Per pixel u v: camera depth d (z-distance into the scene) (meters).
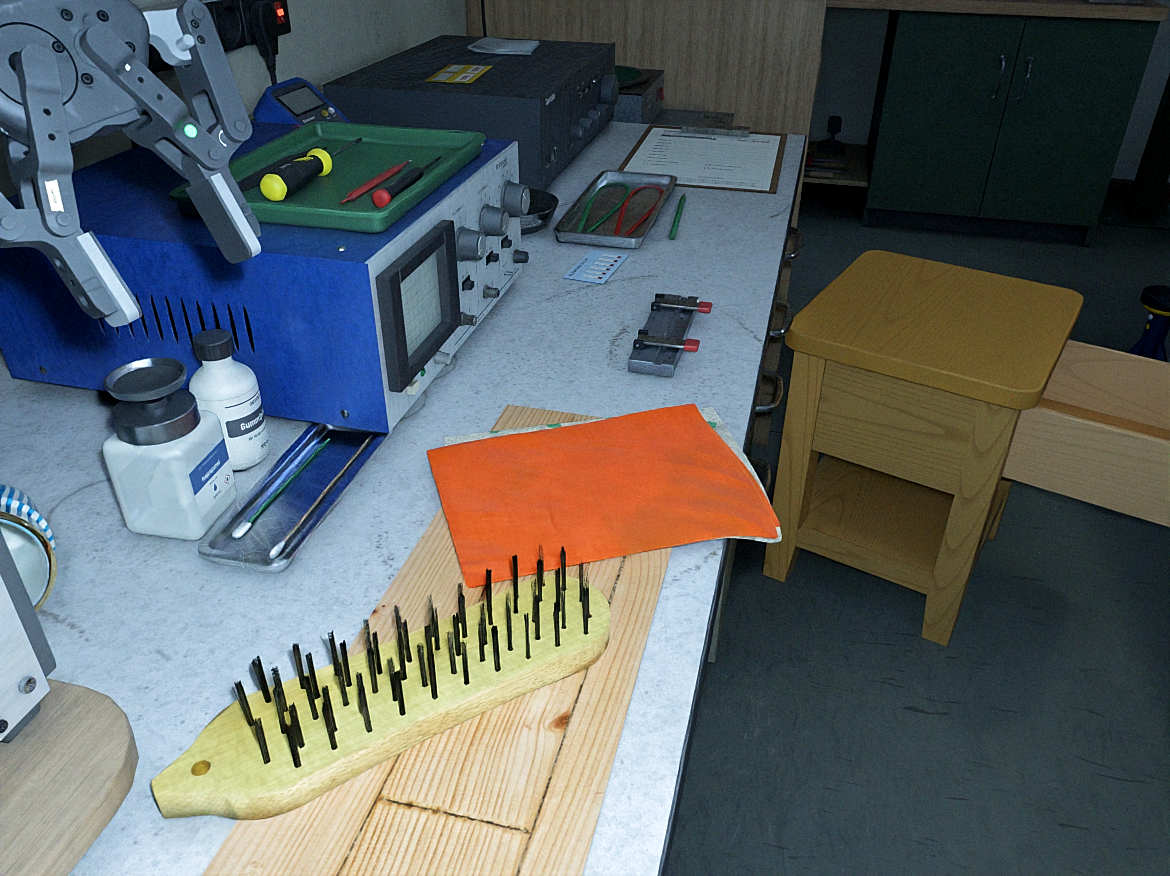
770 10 1.699
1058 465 1.430
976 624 1.679
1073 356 1.615
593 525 0.607
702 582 0.575
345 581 0.573
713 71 1.779
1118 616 1.699
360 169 0.794
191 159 0.396
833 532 1.698
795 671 1.578
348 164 0.807
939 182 3.320
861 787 1.382
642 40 1.782
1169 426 1.580
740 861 1.278
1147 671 1.584
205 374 0.640
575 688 0.499
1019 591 1.755
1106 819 1.339
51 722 0.436
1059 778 1.398
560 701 0.491
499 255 0.887
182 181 0.774
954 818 1.338
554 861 0.413
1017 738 1.461
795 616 1.693
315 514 0.611
